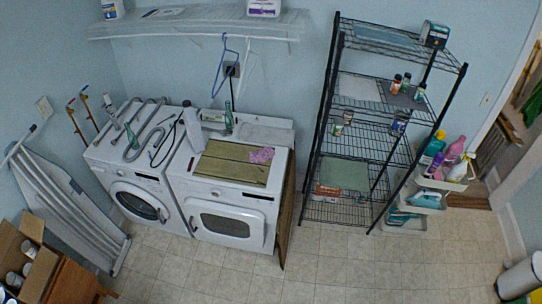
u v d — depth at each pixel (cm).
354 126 167.6
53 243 117.1
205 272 169.4
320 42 131.5
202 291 159.1
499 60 107.2
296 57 140.8
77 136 136.2
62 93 117.4
